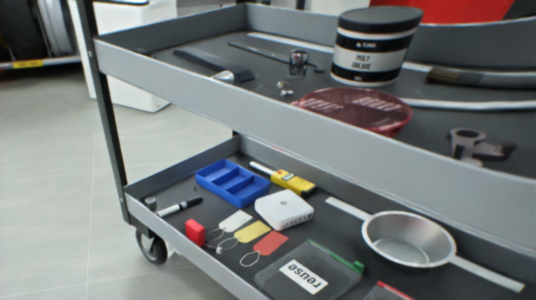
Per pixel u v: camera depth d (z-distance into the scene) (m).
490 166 0.388
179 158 1.486
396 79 0.581
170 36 0.773
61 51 2.156
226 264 0.745
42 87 2.167
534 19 0.557
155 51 0.760
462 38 0.601
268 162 1.034
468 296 0.665
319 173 0.920
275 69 0.647
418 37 0.638
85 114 1.847
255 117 0.446
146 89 0.599
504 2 2.302
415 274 0.698
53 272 1.028
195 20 0.794
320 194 0.916
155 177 0.933
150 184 0.933
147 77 0.579
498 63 0.587
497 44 0.581
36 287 0.988
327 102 0.452
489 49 0.588
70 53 2.166
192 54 0.687
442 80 0.564
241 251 0.772
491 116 0.472
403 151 0.332
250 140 1.049
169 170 0.954
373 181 0.367
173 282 0.983
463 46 0.604
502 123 0.456
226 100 0.470
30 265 1.052
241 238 0.803
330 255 0.716
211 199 0.918
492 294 0.667
